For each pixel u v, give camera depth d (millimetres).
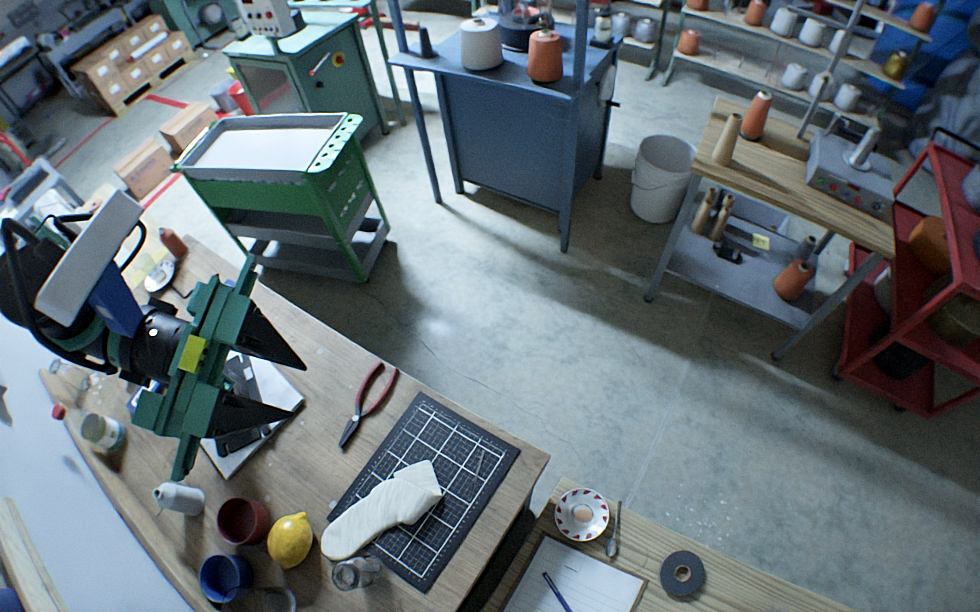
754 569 659
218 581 626
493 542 653
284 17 1629
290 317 934
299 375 853
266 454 764
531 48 1237
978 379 972
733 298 1538
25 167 3413
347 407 807
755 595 631
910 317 1045
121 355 276
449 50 1523
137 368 286
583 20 1094
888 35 2496
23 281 183
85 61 3448
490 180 2135
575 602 674
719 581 659
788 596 616
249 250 2056
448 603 603
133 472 750
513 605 683
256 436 761
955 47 2017
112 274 236
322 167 1385
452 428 766
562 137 1671
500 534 660
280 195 1536
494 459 729
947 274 1108
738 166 1189
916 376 1336
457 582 621
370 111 2510
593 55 1515
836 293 1224
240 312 326
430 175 2137
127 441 790
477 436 754
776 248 1642
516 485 703
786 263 1596
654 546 716
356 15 2015
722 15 2290
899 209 1420
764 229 1703
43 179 1553
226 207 1702
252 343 331
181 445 284
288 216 1930
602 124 1971
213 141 1675
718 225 1621
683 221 1405
